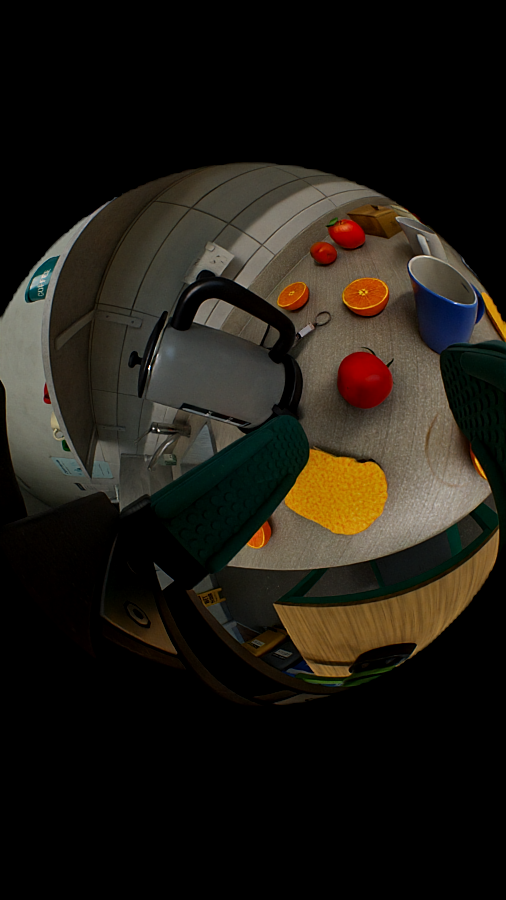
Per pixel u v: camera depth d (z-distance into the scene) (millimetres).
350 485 157
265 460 59
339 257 166
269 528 245
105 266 115
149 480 731
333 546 170
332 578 815
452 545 228
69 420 244
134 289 212
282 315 151
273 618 1075
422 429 111
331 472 177
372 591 152
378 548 125
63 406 202
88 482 818
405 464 124
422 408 111
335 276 184
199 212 93
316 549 188
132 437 644
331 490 174
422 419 112
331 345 204
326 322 203
